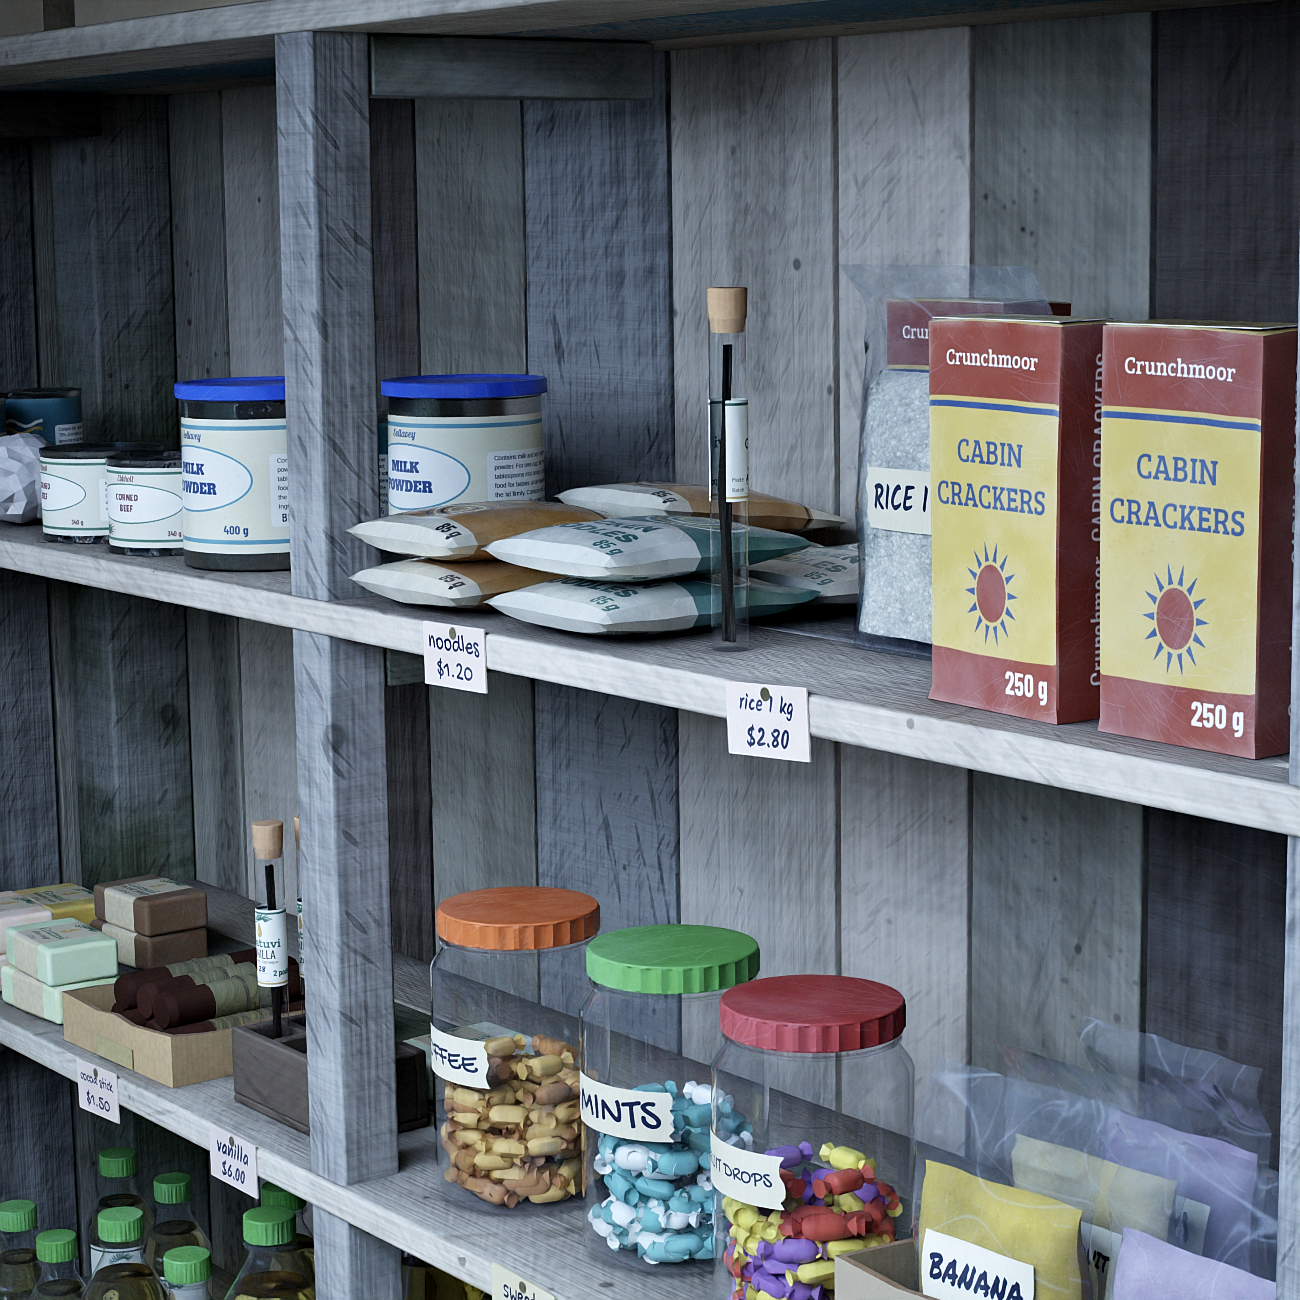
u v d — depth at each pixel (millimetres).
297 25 1667
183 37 1776
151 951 2275
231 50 1849
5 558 2061
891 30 1741
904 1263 1450
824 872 1899
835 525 1785
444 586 1623
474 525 1632
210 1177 2650
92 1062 2040
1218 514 1188
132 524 1957
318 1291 1812
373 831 1756
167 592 1867
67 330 2527
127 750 2548
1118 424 1227
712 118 1910
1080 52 1641
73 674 2588
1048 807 1726
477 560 1653
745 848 1963
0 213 2501
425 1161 1818
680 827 2020
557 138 2051
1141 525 1222
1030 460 1268
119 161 2478
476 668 1583
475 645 1582
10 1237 2619
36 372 2539
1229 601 1188
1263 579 1177
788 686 1370
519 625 1603
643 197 1979
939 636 1335
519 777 2175
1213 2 1524
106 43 1858
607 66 1798
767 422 1898
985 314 1323
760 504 1749
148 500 1950
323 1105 1782
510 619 1627
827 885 1898
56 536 2047
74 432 2304
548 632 1575
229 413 1847
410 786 2301
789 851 1926
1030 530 1273
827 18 1624
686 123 1933
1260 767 1171
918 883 1827
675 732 2016
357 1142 1774
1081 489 1264
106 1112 2019
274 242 2383
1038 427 1263
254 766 2502
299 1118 1875
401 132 2214
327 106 1679
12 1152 2610
